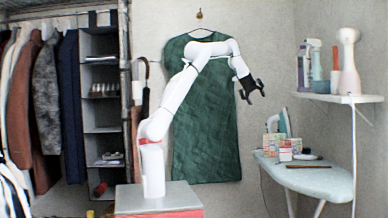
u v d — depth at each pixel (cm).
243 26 250.2
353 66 139.2
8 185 148.8
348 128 172.0
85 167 214.5
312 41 184.0
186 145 246.5
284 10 249.8
